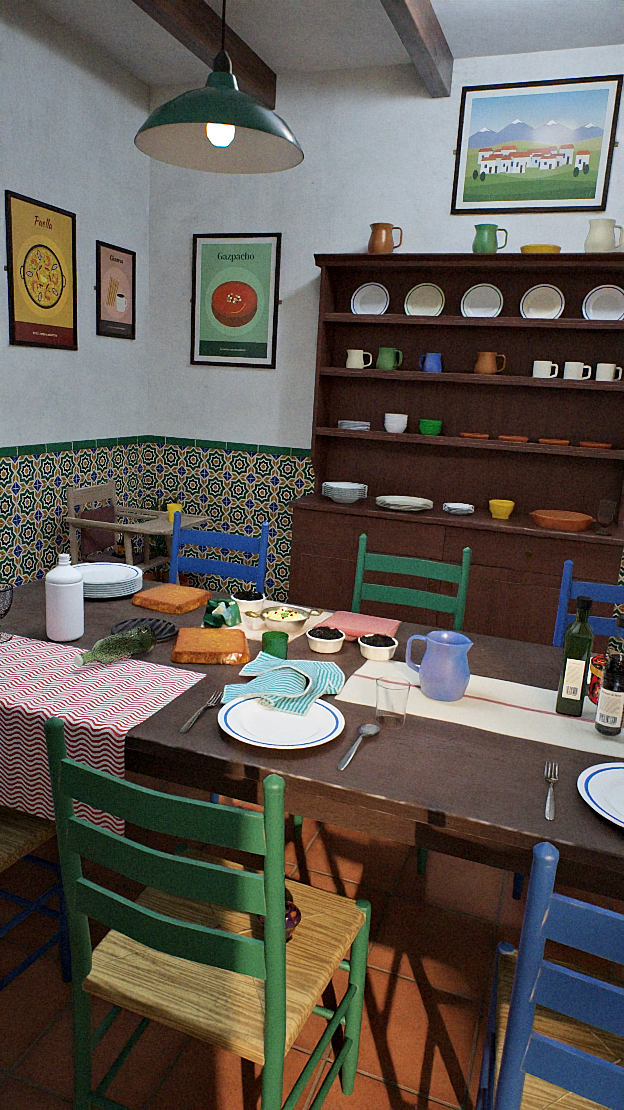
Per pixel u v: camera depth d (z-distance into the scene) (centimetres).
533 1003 93.7
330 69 370.9
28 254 336.9
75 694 164.3
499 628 349.4
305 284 397.4
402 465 394.5
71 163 356.5
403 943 200.3
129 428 430.5
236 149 183.3
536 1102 108.5
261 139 179.0
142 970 128.4
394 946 199.1
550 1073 95.6
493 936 204.8
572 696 166.3
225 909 144.2
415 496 395.2
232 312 414.0
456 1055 167.5
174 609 223.0
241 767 139.7
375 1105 154.9
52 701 160.2
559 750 151.3
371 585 261.5
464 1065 165.2
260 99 371.8
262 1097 116.2
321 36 336.0
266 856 101.9
